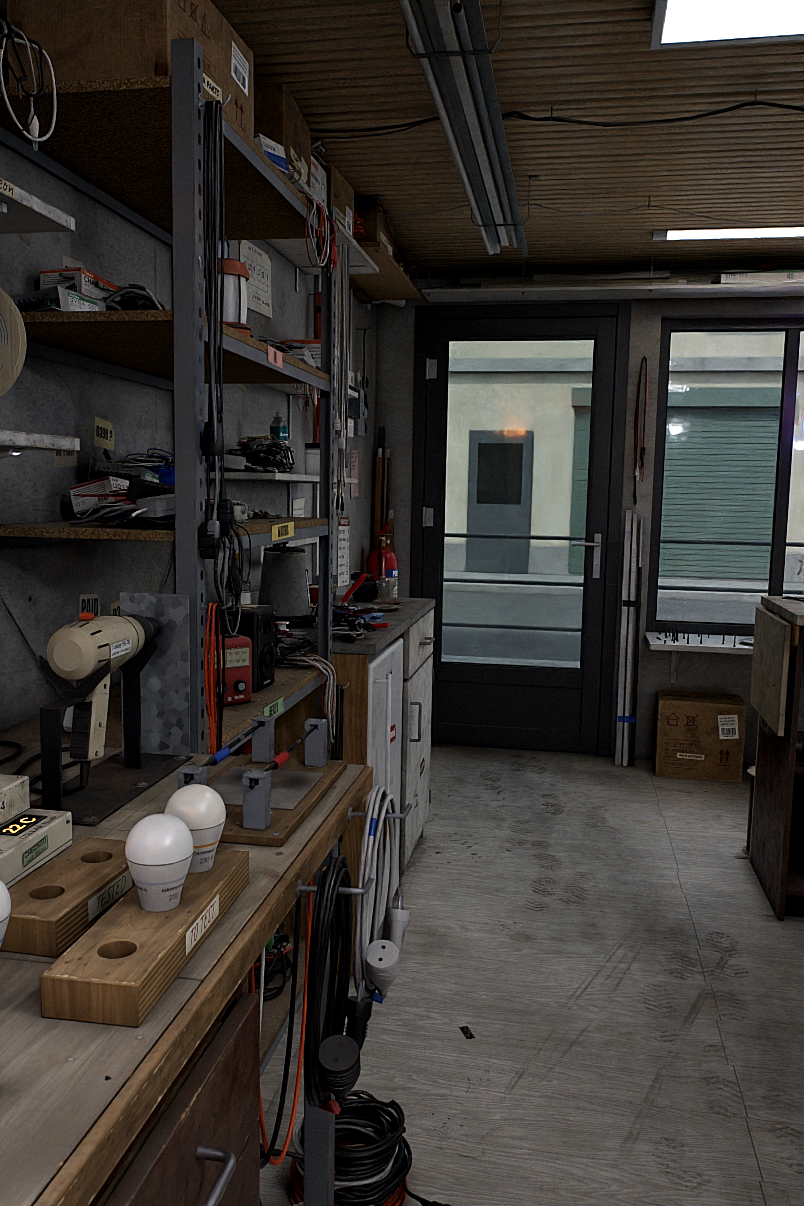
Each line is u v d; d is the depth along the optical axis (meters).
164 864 0.847
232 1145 0.906
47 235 1.800
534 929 2.889
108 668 1.222
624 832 3.733
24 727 1.724
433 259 4.386
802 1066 2.220
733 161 3.031
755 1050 2.280
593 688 4.775
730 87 2.489
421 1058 2.222
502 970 2.638
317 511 3.721
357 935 1.234
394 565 4.580
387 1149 1.708
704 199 3.426
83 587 1.987
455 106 2.258
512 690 4.865
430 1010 2.428
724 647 4.347
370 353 4.633
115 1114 0.640
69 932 0.865
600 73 2.428
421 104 2.639
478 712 4.909
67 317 1.524
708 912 3.030
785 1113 2.049
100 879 0.931
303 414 3.538
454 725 4.924
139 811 1.232
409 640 3.014
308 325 3.555
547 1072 2.178
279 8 2.124
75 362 1.895
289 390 3.219
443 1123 1.996
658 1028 2.366
